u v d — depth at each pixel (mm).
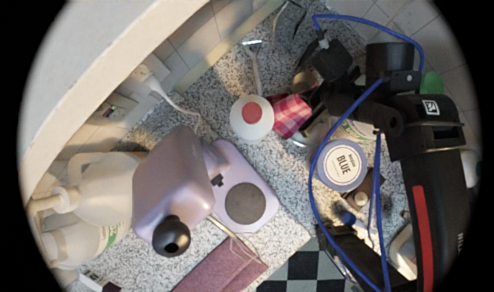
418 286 187
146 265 580
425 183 185
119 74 82
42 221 456
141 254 580
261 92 570
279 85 590
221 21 440
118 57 74
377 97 257
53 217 399
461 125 179
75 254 370
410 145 199
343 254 246
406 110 200
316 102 360
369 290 295
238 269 569
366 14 445
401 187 584
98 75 73
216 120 588
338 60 283
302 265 1488
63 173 407
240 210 555
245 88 590
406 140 204
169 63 422
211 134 588
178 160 222
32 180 80
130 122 482
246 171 559
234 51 593
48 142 75
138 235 192
